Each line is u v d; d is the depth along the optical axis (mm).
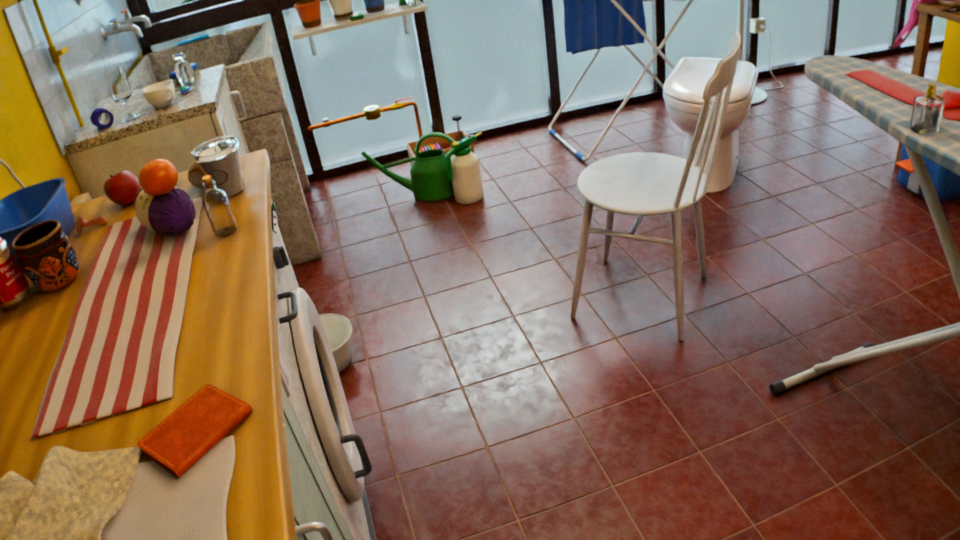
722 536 1429
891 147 2910
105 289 928
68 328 850
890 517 1380
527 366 2002
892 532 1347
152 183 955
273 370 733
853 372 1780
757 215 2542
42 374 773
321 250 2736
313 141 3231
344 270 2582
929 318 1911
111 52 2254
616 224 2612
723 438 1667
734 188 2741
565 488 1610
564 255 2475
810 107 3395
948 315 1907
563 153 3221
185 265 954
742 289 2172
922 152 1057
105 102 1968
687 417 1746
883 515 1388
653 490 1567
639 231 2549
